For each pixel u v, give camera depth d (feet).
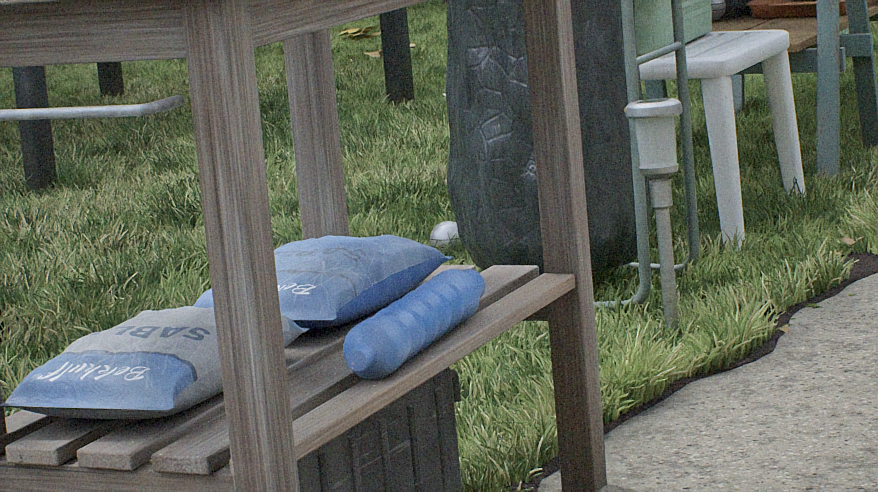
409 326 7.592
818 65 15.366
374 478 8.186
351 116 20.217
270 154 18.792
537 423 9.624
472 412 10.505
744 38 14.274
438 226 14.014
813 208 14.091
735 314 11.768
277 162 18.005
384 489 8.250
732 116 13.443
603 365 10.366
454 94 12.569
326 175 9.231
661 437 9.746
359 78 23.344
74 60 6.656
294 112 9.228
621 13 12.325
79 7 6.609
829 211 13.987
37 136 17.817
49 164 17.930
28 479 7.071
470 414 10.262
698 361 10.705
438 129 19.153
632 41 11.908
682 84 12.701
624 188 12.327
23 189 18.375
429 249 8.772
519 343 11.344
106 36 6.591
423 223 15.122
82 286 13.598
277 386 6.661
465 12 12.211
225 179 6.493
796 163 14.656
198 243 14.502
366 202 15.971
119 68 23.837
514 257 12.354
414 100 21.244
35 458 7.003
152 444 6.963
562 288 8.752
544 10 8.680
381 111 20.120
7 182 17.858
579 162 8.868
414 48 25.764
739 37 14.491
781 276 11.850
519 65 12.108
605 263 12.455
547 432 9.427
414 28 28.081
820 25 15.363
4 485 7.117
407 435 8.394
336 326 8.317
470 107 12.322
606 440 9.779
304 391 7.412
